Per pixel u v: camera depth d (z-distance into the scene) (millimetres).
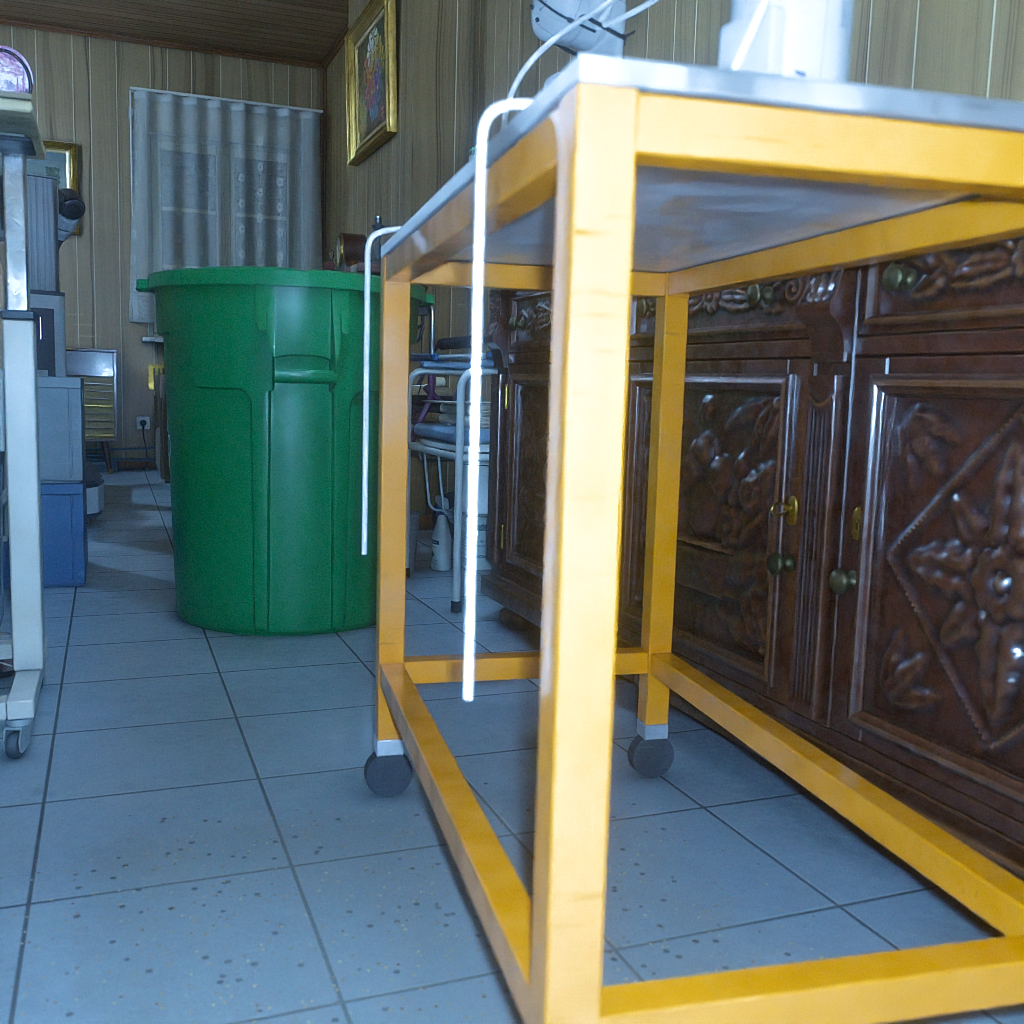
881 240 1003
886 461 1294
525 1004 705
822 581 1381
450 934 1145
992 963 740
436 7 4041
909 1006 723
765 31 756
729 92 604
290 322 2315
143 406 6695
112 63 6378
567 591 618
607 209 594
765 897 1249
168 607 2718
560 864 640
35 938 1113
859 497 1337
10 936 1116
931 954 749
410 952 1107
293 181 6651
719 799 1545
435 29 4050
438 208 1019
